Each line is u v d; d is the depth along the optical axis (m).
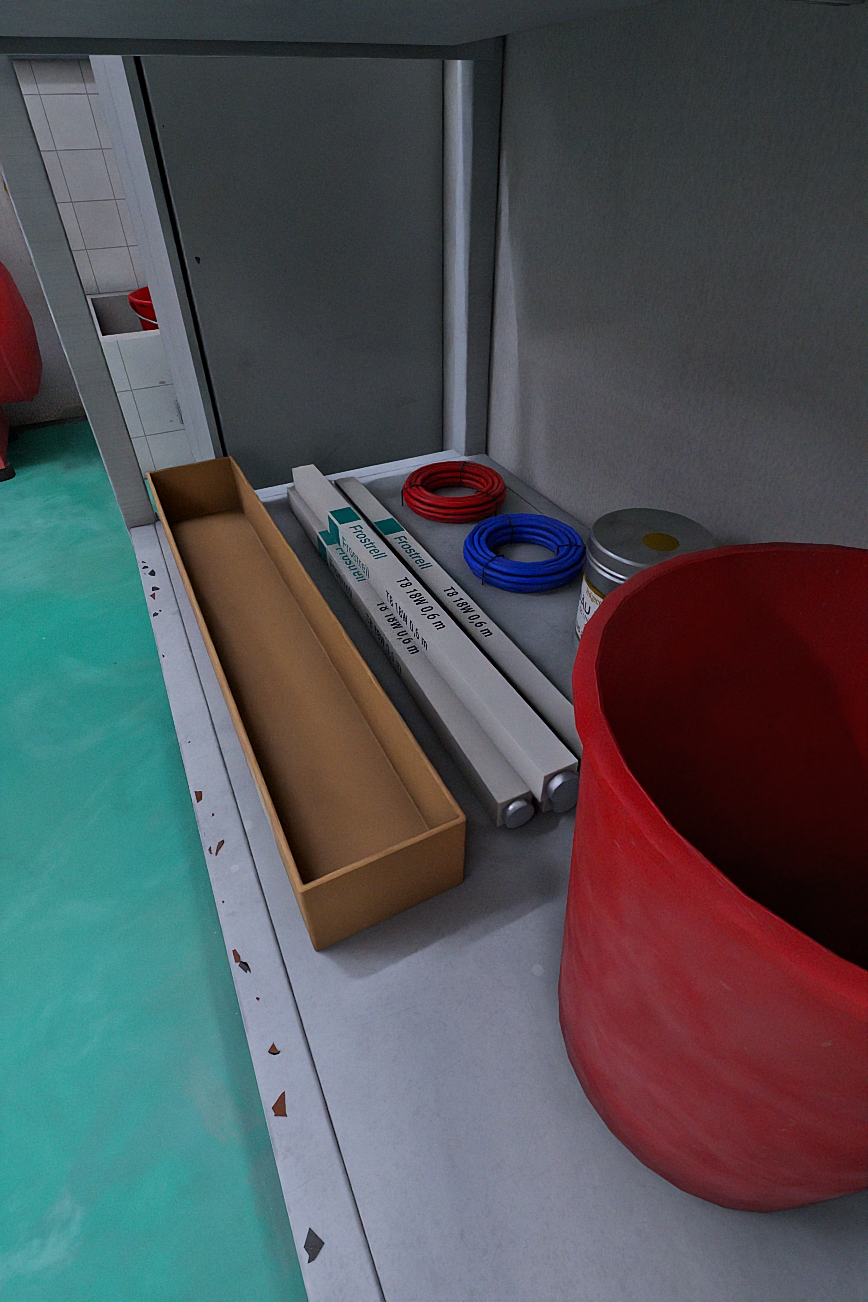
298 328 0.939
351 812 0.486
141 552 0.796
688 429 0.639
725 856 0.405
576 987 0.305
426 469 0.903
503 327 0.882
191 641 0.657
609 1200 0.311
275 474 1.054
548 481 0.890
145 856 0.712
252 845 0.470
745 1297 0.284
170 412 1.417
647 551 0.543
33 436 1.701
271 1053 0.363
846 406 0.492
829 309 0.483
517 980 0.393
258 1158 0.501
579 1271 0.292
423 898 0.430
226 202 0.815
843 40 0.424
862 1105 0.178
